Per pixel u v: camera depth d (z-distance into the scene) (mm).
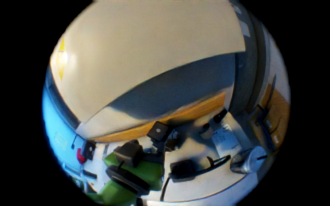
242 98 601
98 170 213
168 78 239
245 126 658
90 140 467
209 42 66
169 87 260
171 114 347
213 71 237
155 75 90
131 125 364
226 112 273
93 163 268
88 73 63
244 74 393
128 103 276
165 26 53
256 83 439
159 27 53
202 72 238
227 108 409
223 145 196
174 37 63
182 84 259
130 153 69
